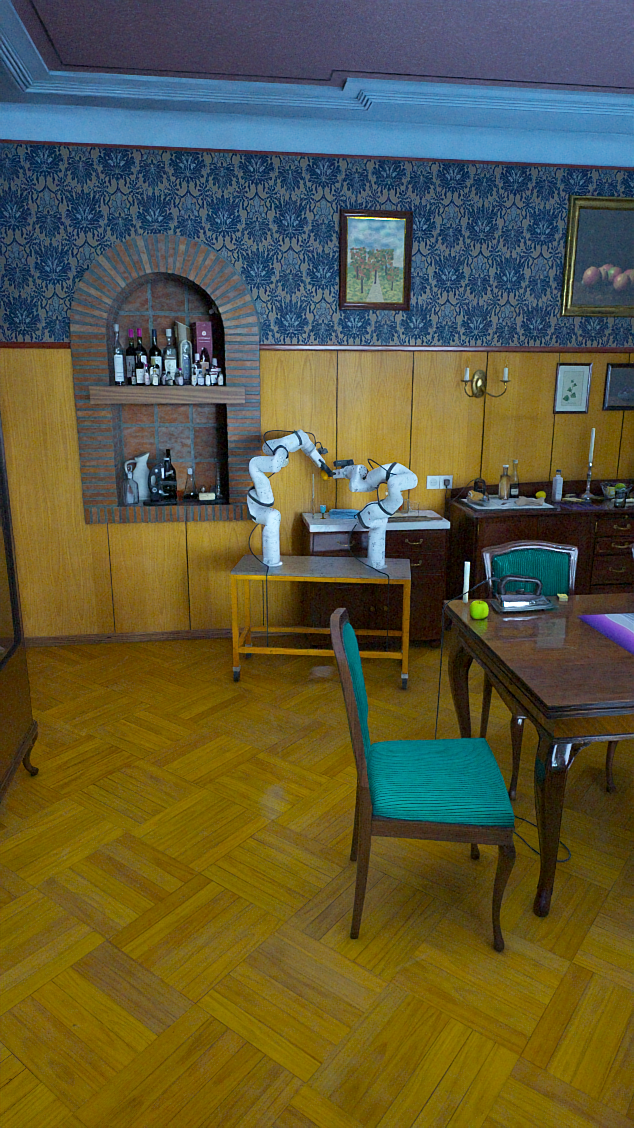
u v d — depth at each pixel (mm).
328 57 3295
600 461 4881
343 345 4455
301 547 4744
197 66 3397
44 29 3029
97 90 3596
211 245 4237
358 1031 1933
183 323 4660
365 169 4250
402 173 4283
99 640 4694
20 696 2897
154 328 4643
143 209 4142
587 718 2179
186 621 4761
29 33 3072
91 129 4005
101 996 2039
